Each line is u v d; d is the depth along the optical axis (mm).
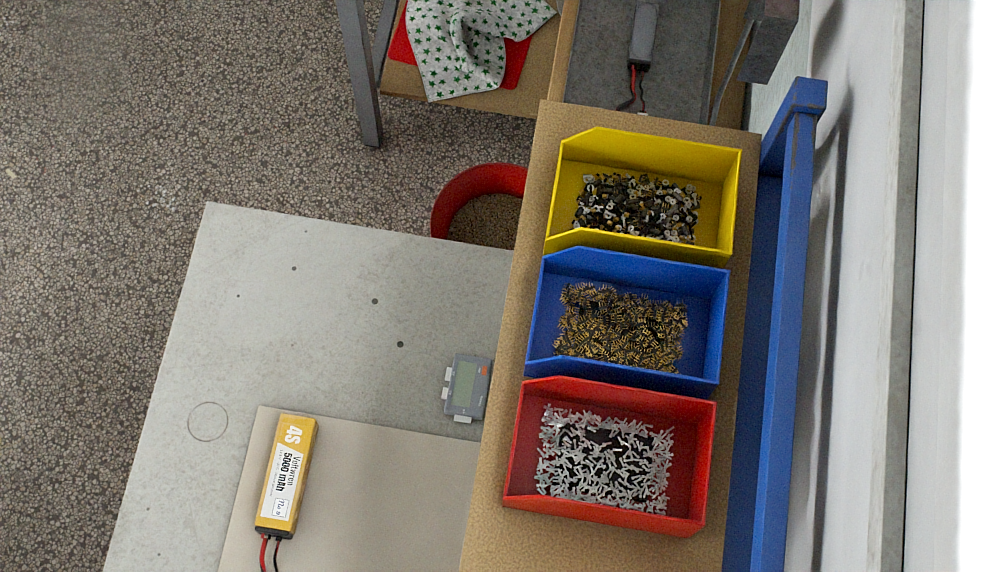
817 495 911
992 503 479
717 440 1006
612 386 944
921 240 760
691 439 1002
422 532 1376
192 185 2528
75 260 2458
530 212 1079
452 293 1495
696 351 1030
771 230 1098
